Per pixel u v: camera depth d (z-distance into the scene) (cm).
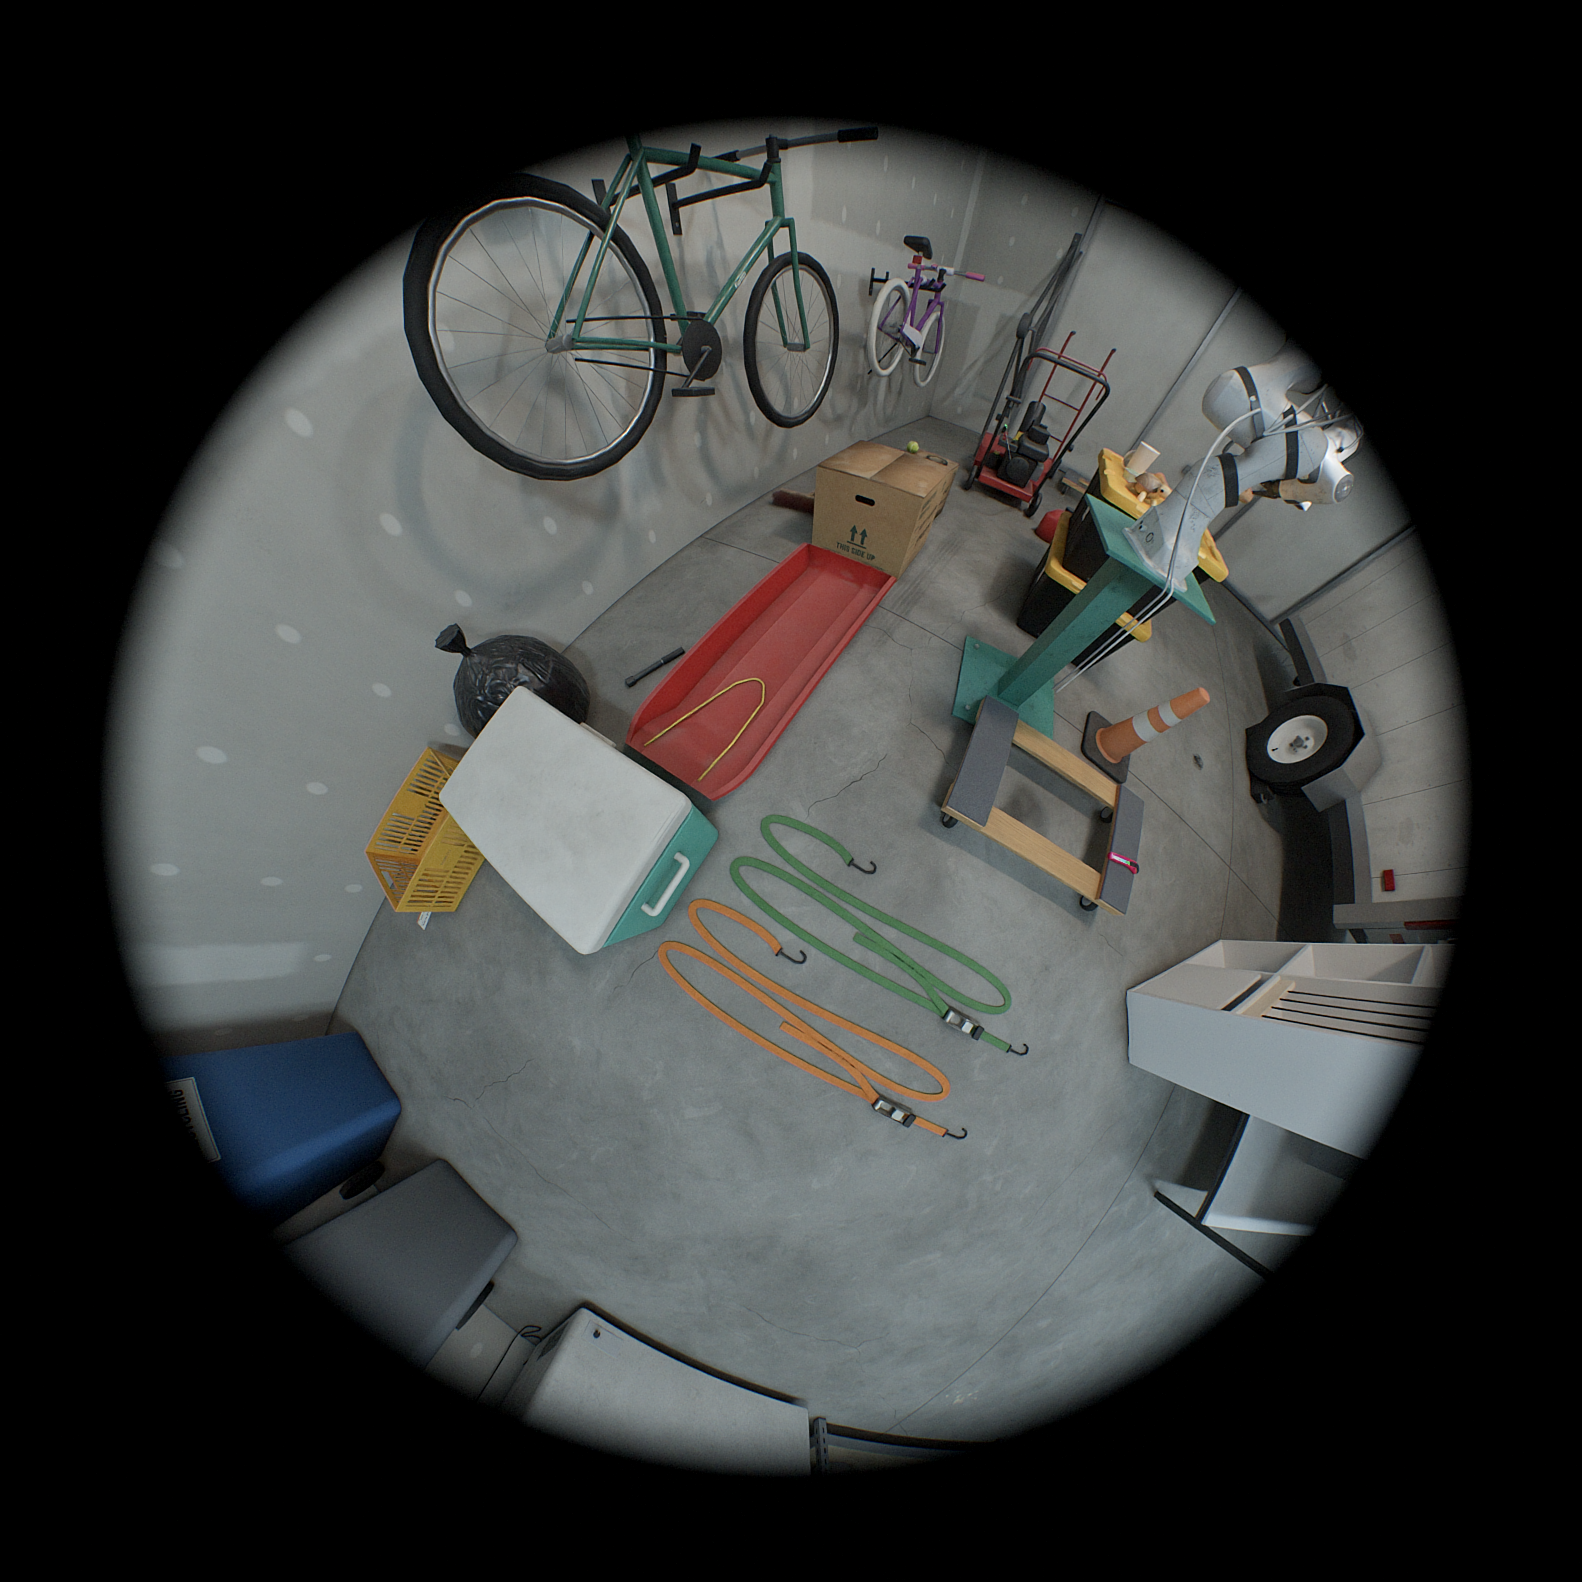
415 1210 36.5
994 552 141.8
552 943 87.0
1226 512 123.3
